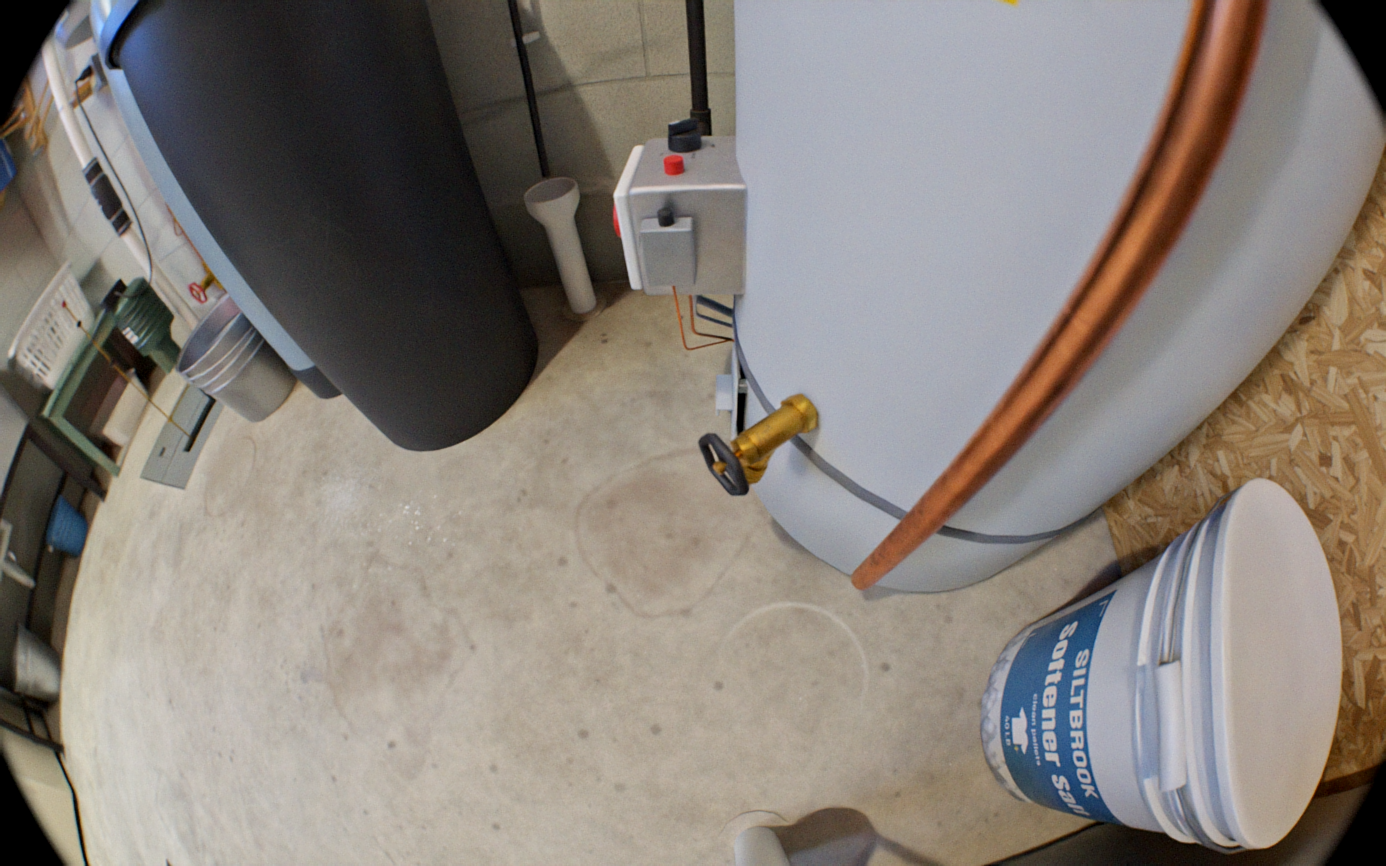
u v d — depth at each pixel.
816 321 0.285
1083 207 0.119
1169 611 0.191
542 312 0.848
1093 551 0.514
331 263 0.366
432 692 0.472
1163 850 0.140
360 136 0.302
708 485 0.624
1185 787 0.110
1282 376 0.197
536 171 0.666
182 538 0.588
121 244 0.524
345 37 0.221
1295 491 0.177
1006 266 0.161
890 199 0.183
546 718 0.460
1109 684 0.226
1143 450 0.201
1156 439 0.189
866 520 0.396
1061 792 0.248
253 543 0.588
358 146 0.306
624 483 0.632
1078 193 0.117
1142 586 0.248
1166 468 0.407
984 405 0.224
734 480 0.323
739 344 0.457
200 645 0.461
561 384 0.740
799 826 0.378
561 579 0.558
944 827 0.350
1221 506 0.202
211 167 0.209
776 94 0.206
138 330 0.512
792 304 0.302
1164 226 0.068
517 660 0.500
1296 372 0.174
